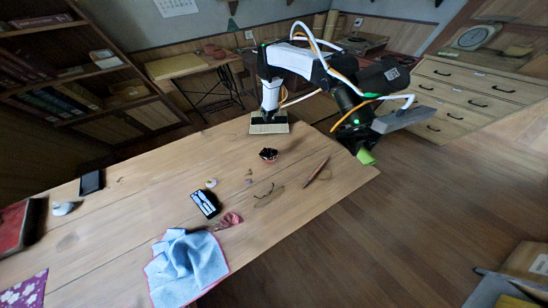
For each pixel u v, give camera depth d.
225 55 1.351
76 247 0.508
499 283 0.786
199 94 1.895
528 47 0.961
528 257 0.857
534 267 0.800
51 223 0.563
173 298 0.410
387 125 0.217
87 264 0.476
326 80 0.284
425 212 1.099
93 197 0.621
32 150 0.982
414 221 1.067
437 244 0.976
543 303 0.737
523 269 0.818
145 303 0.412
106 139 1.495
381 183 1.256
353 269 0.922
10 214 0.589
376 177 1.292
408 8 1.357
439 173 1.282
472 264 0.905
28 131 1.044
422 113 0.223
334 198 0.561
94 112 1.272
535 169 1.256
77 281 0.450
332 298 0.849
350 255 0.966
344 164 0.651
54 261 0.486
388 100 1.556
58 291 0.438
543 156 1.326
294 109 1.943
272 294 0.873
